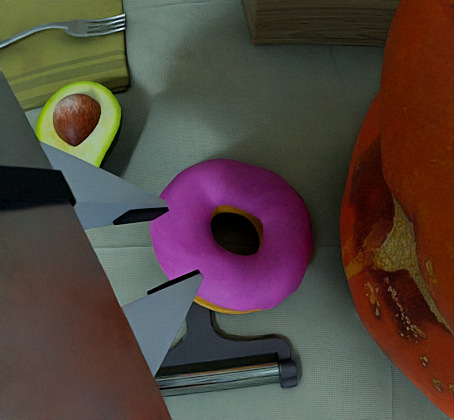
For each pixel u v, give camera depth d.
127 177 0.292
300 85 0.255
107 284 0.076
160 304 0.126
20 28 0.354
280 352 0.235
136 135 0.295
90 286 0.073
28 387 0.057
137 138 0.294
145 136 0.292
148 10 0.310
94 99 0.275
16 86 0.340
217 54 0.282
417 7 0.087
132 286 0.279
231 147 0.268
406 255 0.135
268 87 0.264
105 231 0.291
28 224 0.068
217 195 0.230
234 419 0.243
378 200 0.143
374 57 0.236
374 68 0.235
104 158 0.267
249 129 0.265
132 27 0.313
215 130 0.274
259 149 0.261
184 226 0.230
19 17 0.358
